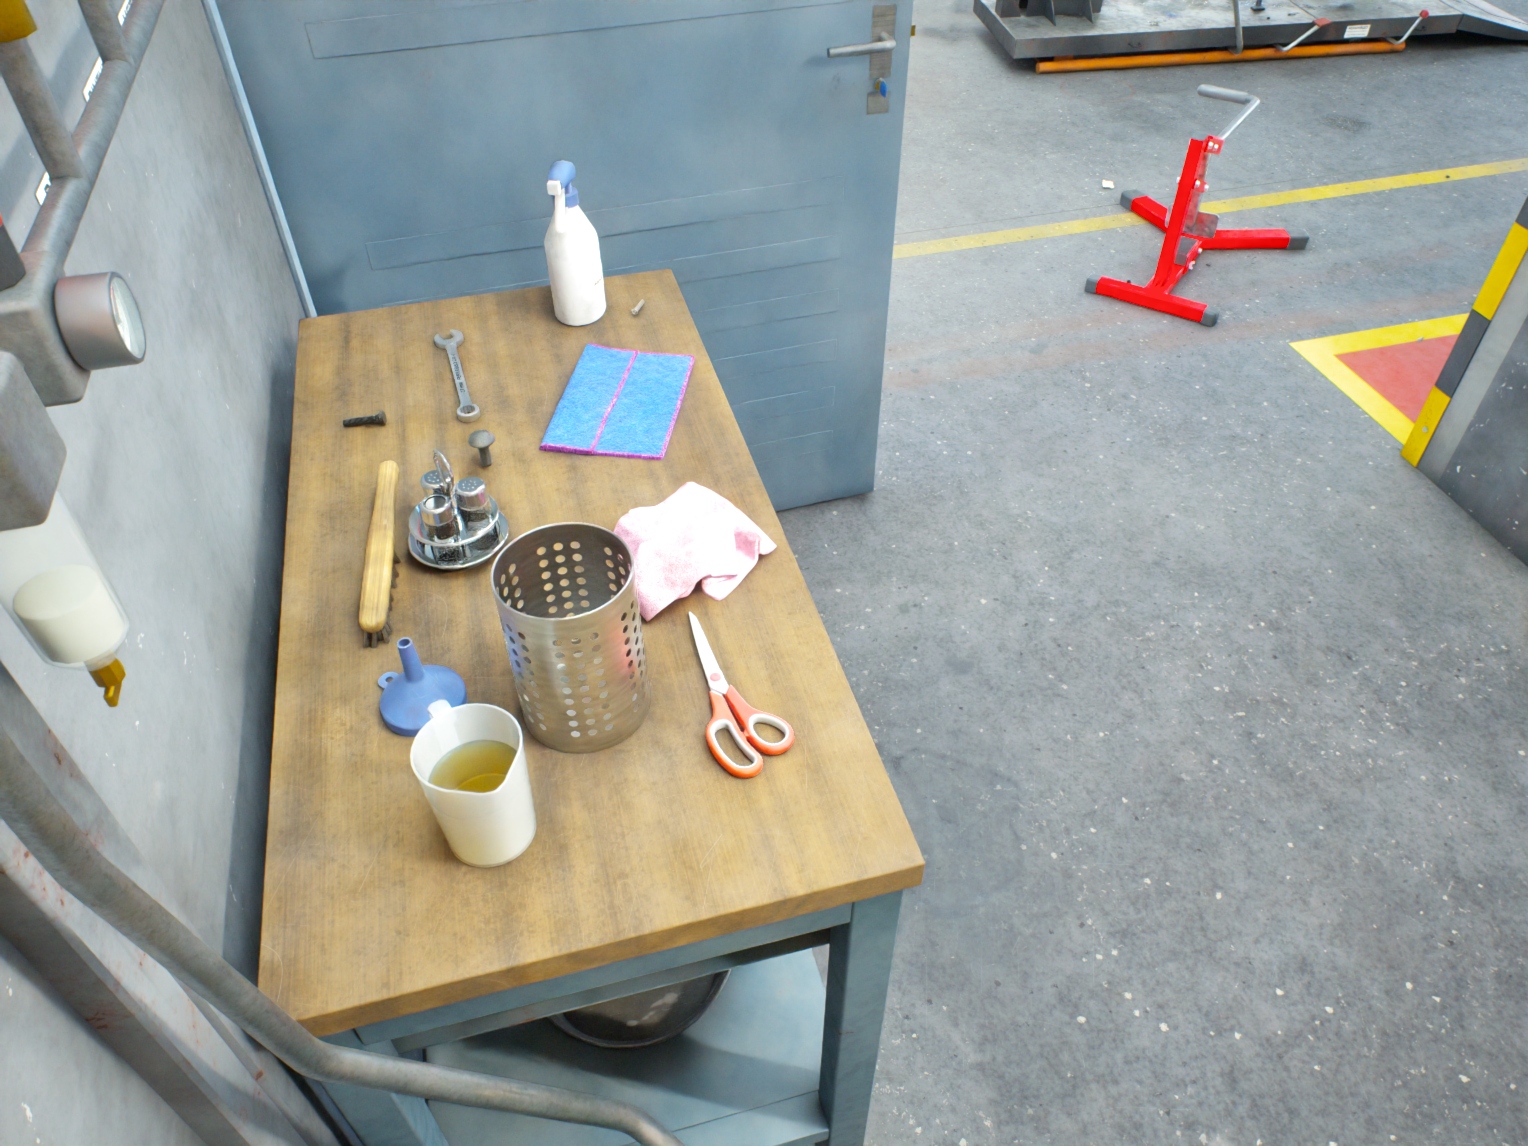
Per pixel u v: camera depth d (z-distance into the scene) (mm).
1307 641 2248
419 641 1120
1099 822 1941
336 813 972
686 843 948
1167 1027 1678
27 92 646
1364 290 3254
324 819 967
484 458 1314
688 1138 1332
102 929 647
